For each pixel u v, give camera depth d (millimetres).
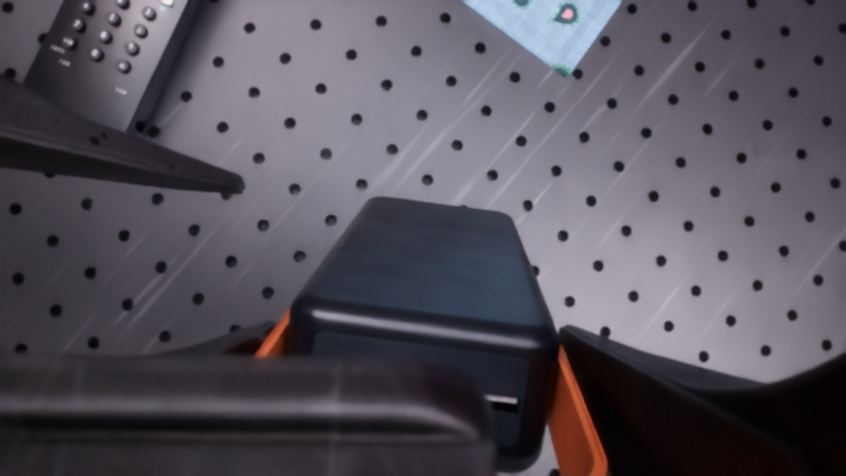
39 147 115
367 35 364
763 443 66
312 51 362
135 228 347
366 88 362
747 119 376
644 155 370
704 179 372
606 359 115
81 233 345
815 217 375
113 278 344
